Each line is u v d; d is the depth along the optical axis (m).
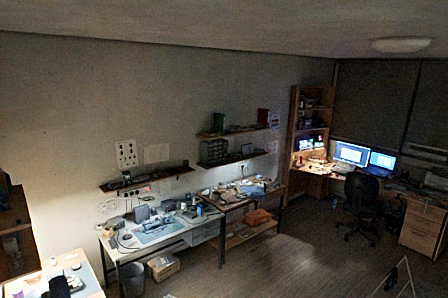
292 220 4.286
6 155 2.096
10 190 1.808
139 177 2.765
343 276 3.150
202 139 3.285
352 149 4.382
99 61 2.345
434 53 2.885
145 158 2.860
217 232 3.000
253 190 3.491
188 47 2.853
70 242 2.582
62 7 1.052
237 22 1.280
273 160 4.307
